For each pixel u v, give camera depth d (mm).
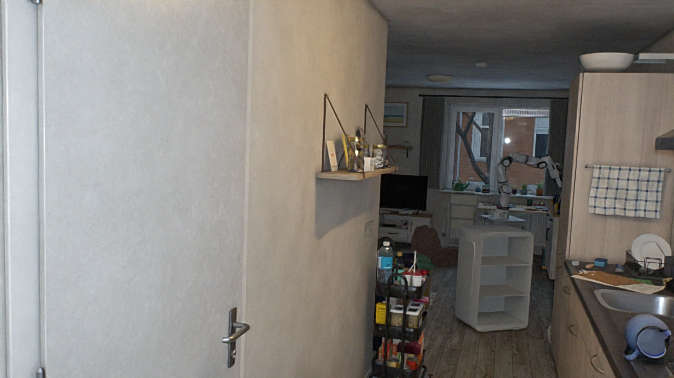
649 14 3363
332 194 2875
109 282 1223
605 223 3596
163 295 1425
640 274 3241
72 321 1124
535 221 8456
